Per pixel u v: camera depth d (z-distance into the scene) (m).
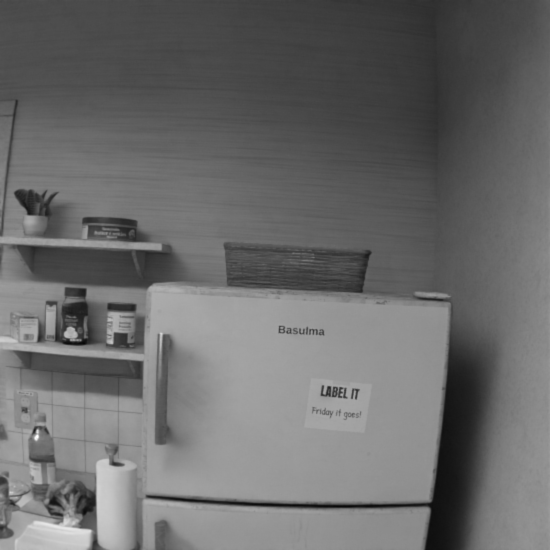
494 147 1.407
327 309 1.215
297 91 1.880
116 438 1.861
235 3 1.871
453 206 1.728
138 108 1.861
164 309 1.203
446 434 1.651
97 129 1.857
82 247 1.698
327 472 1.217
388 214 1.893
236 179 1.875
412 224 1.896
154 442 1.203
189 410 1.206
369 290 1.892
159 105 1.864
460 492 1.476
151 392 1.203
